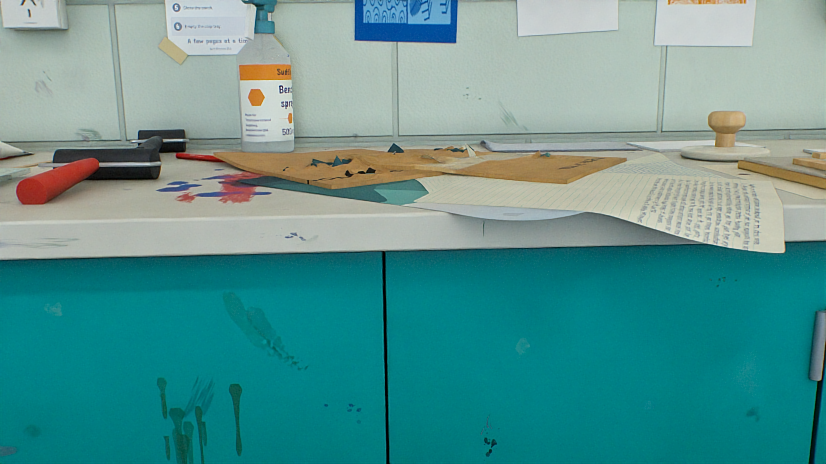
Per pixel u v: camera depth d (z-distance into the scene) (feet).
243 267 1.936
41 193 2.045
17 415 1.991
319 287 1.958
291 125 3.346
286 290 1.955
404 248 1.876
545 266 1.976
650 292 2.005
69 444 2.015
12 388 1.974
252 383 2.004
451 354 2.015
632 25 3.589
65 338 1.953
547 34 3.578
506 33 3.568
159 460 2.038
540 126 3.669
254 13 3.197
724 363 2.059
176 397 2.002
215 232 1.844
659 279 1.999
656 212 1.856
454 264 1.962
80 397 1.989
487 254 1.961
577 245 1.898
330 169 2.600
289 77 3.303
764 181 2.295
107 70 3.514
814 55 3.662
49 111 3.540
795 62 3.664
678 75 3.650
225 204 2.018
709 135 3.719
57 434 2.007
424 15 3.527
